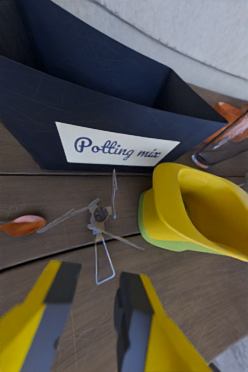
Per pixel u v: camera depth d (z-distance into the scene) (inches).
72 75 9.75
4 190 6.21
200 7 12.63
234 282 7.39
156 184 4.64
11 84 3.27
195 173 5.94
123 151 6.53
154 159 8.00
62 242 5.67
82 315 4.78
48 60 8.97
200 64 16.52
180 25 13.08
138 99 12.14
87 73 9.79
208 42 14.66
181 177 6.23
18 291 4.65
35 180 6.90
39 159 6.20
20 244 5.27
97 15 11.84
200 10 12.76
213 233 6.11
